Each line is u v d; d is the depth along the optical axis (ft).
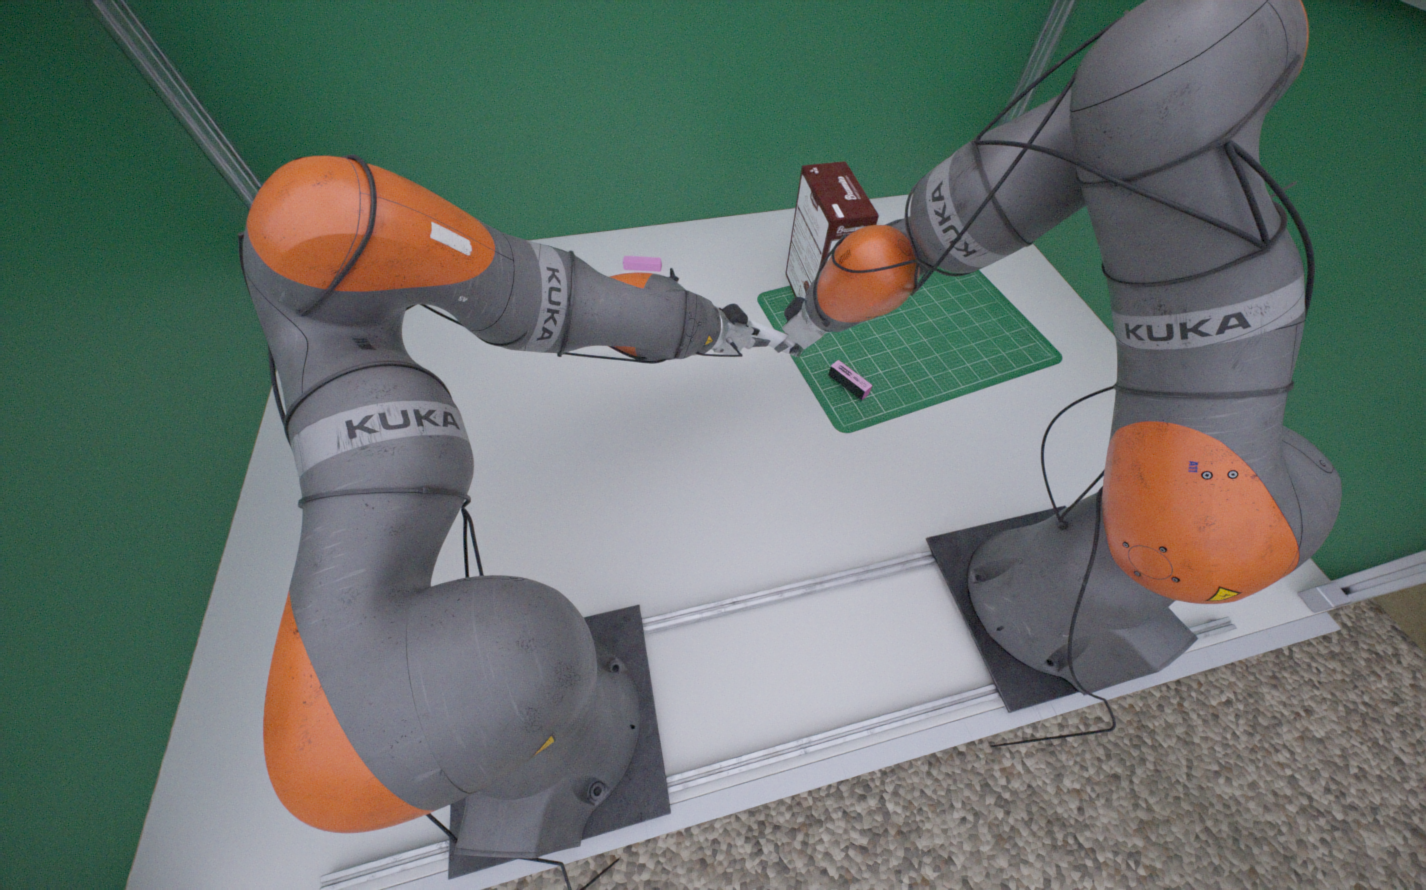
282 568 2.925
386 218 1.504
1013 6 3.952
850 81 4.116
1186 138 1.259
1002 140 1.670
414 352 3.821
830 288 2.596
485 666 1.283
